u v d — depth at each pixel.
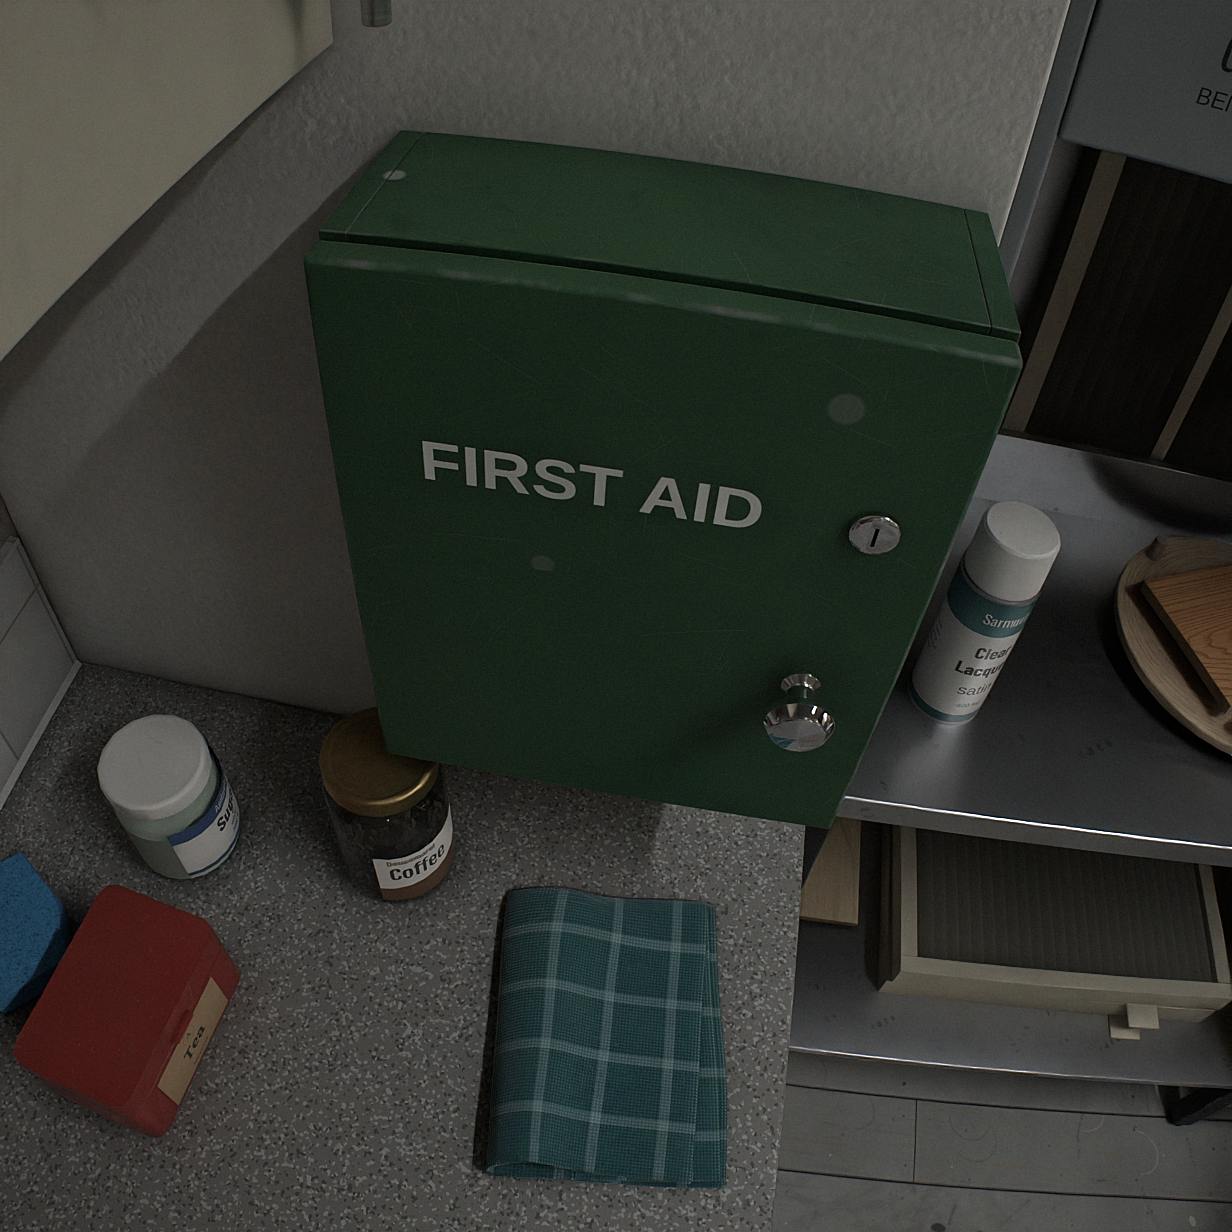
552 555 0.459
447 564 0.475
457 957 0.676
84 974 0.567
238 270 0.516
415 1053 0.628
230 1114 0.588
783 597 0.454
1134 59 0.387
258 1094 0.599
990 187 0.419
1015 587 0.720
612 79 0.415
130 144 0.284
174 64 0.296
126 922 0.594
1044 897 1.401
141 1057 0.538
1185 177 0.785
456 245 0.375
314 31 0.392
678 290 0.361
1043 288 0.901
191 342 0.556
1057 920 1.377
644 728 0.543
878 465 0.392
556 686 0.529
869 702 0.497
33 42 0.227
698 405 0.387
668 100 0.418
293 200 0.481
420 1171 0.576
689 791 0.581
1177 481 0.977
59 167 0.252
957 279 0.382
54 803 0.726
